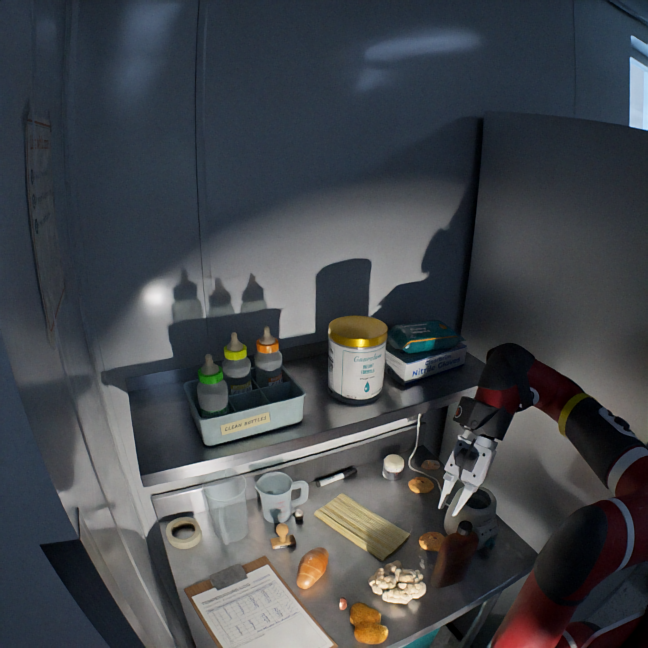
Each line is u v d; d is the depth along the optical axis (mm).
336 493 1268
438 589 953
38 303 441
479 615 1166
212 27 752
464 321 1295
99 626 438
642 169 700
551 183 925
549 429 1047
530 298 1052
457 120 1088
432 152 1093
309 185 986
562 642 593
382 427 1390
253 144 894
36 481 341
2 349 291
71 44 635
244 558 1035
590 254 868
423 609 901
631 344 804
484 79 1073
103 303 877
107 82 709
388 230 1125
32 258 430
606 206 805
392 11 891
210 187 890
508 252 1093
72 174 749
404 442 1431
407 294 1231
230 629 833
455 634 1600
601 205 816
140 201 836
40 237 475
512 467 1186
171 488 1126
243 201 934
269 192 952
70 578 393
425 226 1171
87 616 423
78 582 400
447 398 1003
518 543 1070
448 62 1008
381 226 1111
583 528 437
